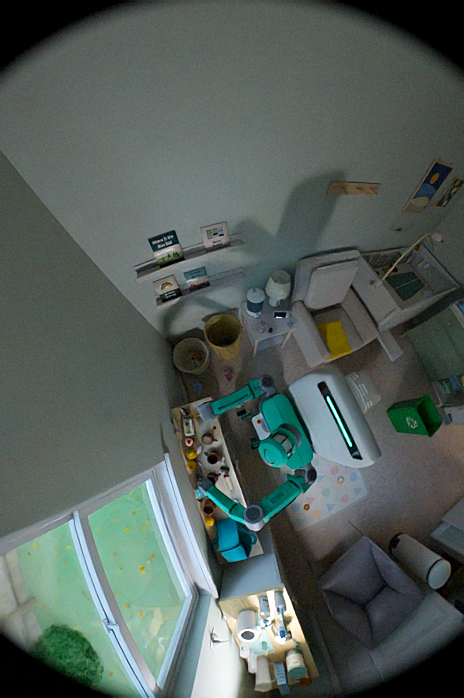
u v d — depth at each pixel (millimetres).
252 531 1020
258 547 967
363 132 533
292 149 620
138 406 960
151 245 907
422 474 1435
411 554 924
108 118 338
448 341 1394
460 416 1379
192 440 1248
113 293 1034
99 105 290
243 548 888
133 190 621
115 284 1070
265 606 565
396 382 1888
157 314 1536
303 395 782
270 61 278
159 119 403
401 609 529
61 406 455
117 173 527
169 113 394
